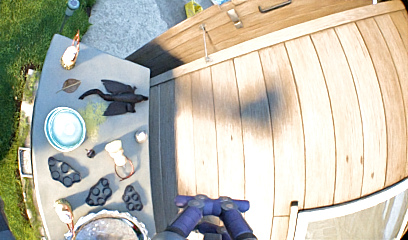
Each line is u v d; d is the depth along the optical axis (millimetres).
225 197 183
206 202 170
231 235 112
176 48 1026
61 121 280
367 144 289
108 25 1300
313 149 427
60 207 226
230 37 893
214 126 698
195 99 795
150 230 434
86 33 1106
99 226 306
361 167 280
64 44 376
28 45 685
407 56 178
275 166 498
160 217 751
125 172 454
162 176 815
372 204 172
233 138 631
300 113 492
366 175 253
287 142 496
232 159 609
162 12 1996
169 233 100
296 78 524
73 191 297
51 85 329
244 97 644
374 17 301
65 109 305
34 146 251
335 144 379
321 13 605
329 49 450
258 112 593
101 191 365
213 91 742
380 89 286
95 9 1196
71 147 294
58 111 289
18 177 446
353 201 246
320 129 428
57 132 266
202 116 748
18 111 578
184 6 2509
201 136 726
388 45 258
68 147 288
